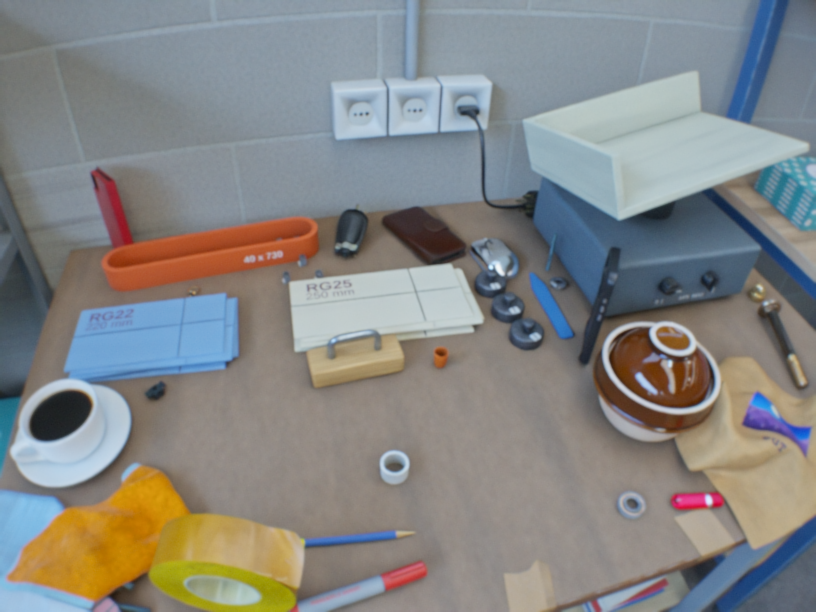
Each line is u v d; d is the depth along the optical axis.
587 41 0.926
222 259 0.858
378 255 0.926
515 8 0.860
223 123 0.868
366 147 0.963
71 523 0.513
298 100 0.877
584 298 0.863
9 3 0.650
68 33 0.707
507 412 0.691
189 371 0.716
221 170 0.921
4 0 0.645
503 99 0.965
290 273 0.882
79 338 0.724
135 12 0.719
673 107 0.903
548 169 0.837
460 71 0.912
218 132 0.876
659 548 0.554
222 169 0.920
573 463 0.636
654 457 0.643
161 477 0.579
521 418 0.685
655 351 0.608
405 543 0.557
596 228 0.814
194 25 0.757
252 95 0.851
